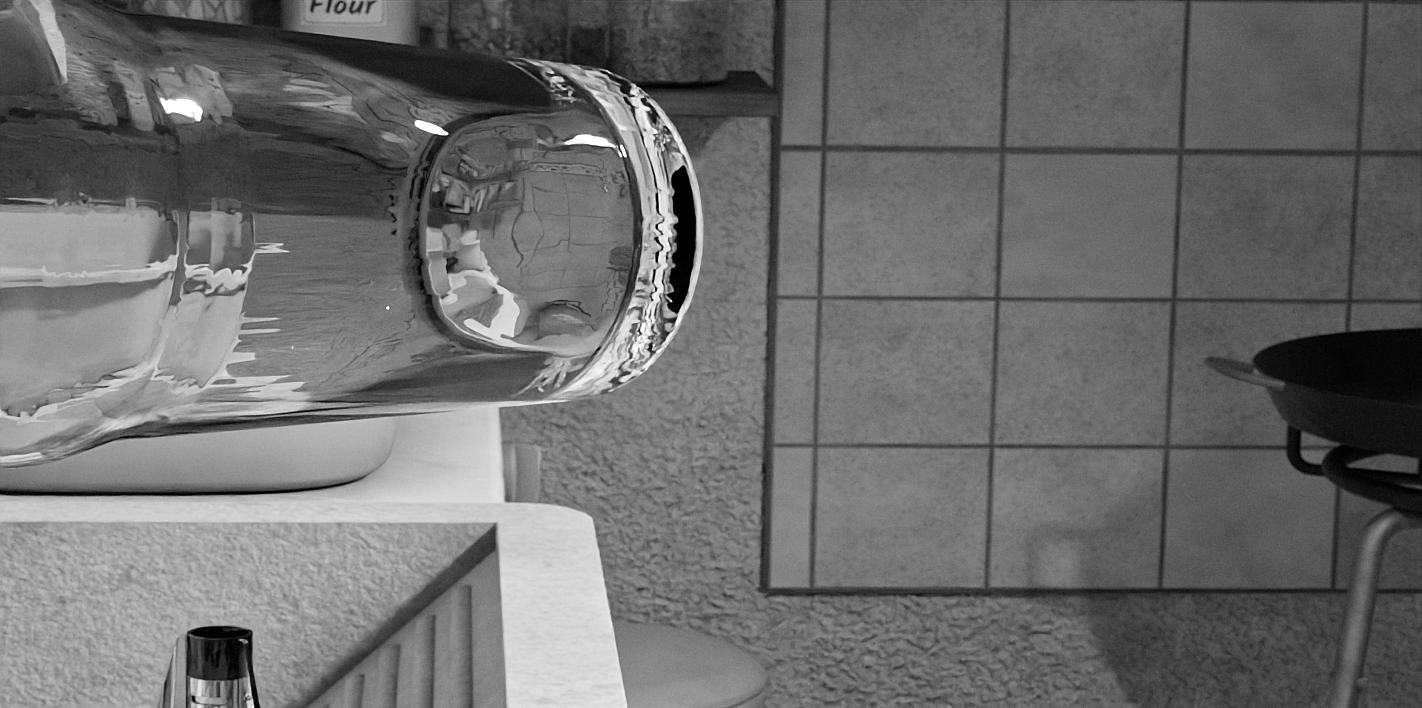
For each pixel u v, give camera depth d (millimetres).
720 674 3019
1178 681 3322
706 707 2978
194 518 1650
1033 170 3209
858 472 3253
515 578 1536
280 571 1654
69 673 1657
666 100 2930
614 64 2989
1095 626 3308
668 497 3260
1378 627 3326
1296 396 2778
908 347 3234
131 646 1656
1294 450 2955
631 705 2952
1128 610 3307
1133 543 3283
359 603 1659
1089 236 3224
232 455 1826
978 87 3191
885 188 3204
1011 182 3210
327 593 1657
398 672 1577
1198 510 3280
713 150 3198
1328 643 3324
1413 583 3307
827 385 3236
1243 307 3246
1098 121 3204
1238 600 3311
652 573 3272
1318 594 3314
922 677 3307
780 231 3205
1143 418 3260
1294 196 3228
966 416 3250
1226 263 3237
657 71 2966
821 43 3175
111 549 1647
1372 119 3219
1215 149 3217
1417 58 3211
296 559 1654
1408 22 3204
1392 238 3242
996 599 3298
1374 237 3240
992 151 3204
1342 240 3239
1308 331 3254
